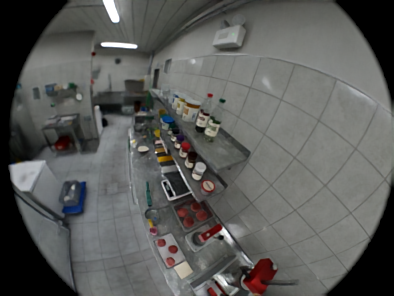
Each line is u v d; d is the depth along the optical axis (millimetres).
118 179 1661
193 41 916
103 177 1529
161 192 967
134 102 4044
